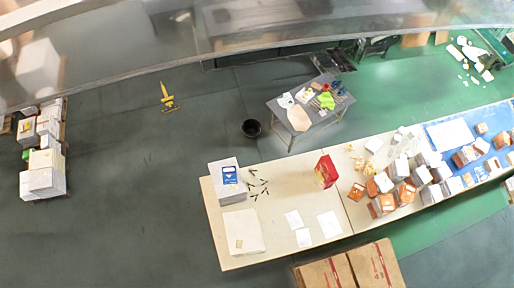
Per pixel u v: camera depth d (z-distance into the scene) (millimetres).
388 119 5556
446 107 5728
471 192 4858
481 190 4870
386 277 3513
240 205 4021
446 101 5801
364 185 4161
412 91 5888
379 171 4259
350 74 5814
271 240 3808
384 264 3596
